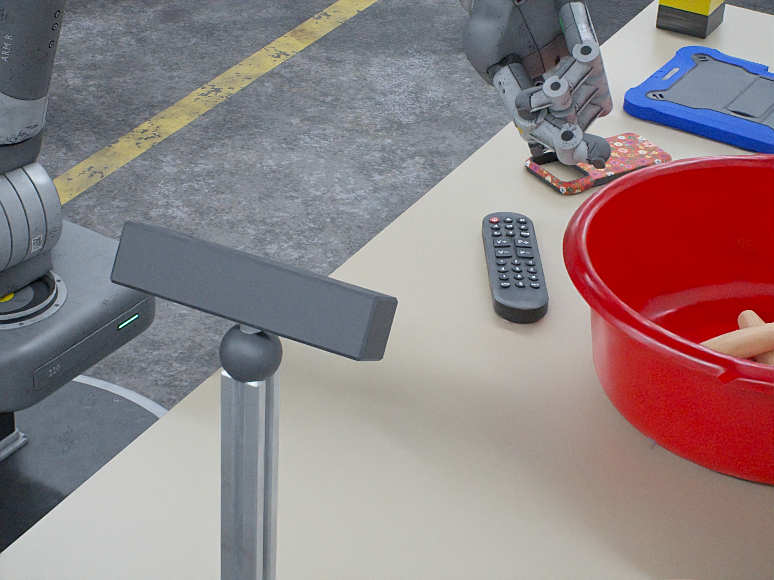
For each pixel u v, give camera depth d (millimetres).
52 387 1982
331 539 1408
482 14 1570
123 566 1368
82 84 3841
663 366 1459
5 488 2226
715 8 2296
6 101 1830
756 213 1715
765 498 1480
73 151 3575
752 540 1432
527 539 1419
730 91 2125
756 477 1476
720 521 1451
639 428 1526
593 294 1480
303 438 1520
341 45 4083
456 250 1804
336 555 1391
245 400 793
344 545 1402
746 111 2076
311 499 1449
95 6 4207
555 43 1579
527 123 1518
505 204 1891
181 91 3835
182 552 1385
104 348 2043
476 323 1689
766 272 1737
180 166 3543
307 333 752
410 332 1670
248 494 819
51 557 1372
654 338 1426
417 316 1694
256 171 3540
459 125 3760
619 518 1448
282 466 1485
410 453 1509
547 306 1698
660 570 1395
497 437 1535
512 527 1431
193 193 3451
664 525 1443
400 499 1455
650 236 1688
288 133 3689
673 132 2059
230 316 765
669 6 2300
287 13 4226
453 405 1572
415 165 3595
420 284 1744
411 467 1492
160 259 778
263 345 781
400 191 3499
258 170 3544
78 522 1410
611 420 1564
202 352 2983
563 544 1416
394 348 1645
